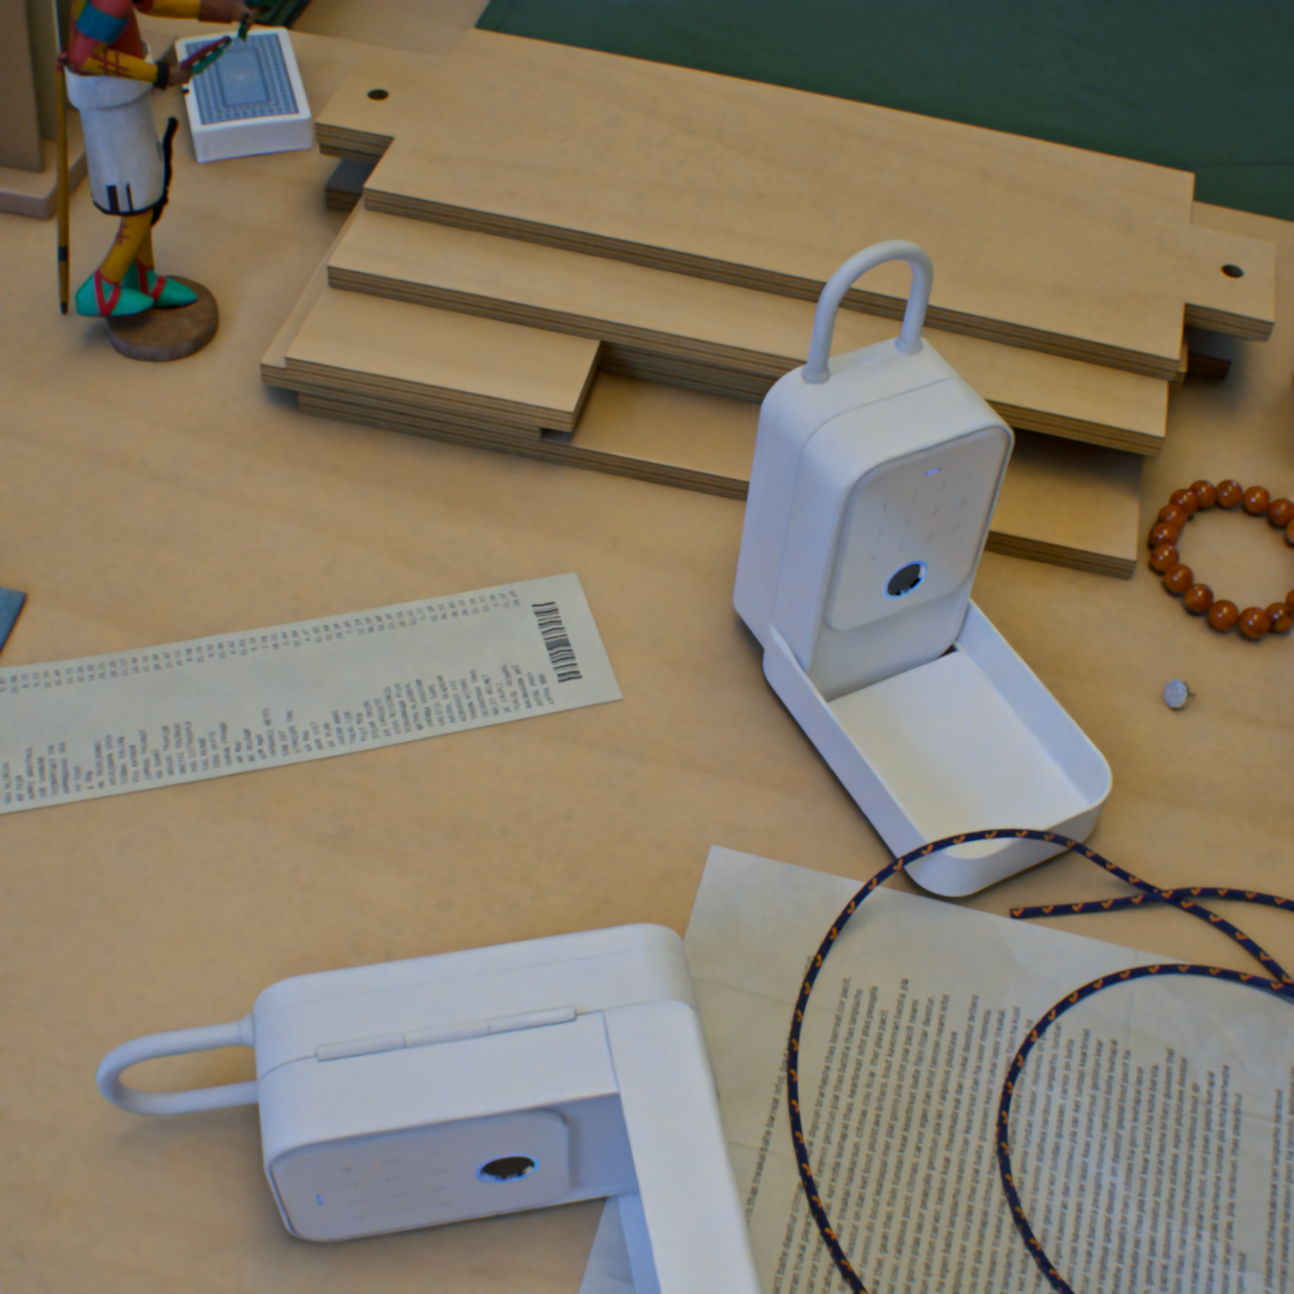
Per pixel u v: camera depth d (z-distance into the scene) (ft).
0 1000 1.845
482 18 3.616
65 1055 1.809
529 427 2.371
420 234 2.478
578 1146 1.640
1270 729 2.186
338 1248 1.696
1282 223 2.901
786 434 1.938
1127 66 3.665
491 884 1.977
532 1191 1.681
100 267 2.421
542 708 2.140
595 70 2.710
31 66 2.603
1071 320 2.376
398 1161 1.578
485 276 2.424
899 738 2.123
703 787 2.080
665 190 2.512
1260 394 2.606
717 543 2.338
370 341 2.382
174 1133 1.762
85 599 2.213
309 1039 1.588
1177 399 2.586
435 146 2.553
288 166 2.834
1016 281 2.424
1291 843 2.074
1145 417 2.315
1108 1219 1.757
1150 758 2.146
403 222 2.494
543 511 2.358
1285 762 2.153
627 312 2.390
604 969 1.638
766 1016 1.888
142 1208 1.709
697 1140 1.518
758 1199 1.753
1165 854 2.054
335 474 2.381
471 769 2.078
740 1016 1.886
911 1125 1.814
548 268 2.443
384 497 2.358
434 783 2.062
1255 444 2.532
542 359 2.377
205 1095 1.728
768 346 2.361
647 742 2.118
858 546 1.947
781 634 2.115
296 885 1.961
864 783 2.020
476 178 2.506
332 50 3.068
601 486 2.395
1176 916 1.999
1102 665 2.239
